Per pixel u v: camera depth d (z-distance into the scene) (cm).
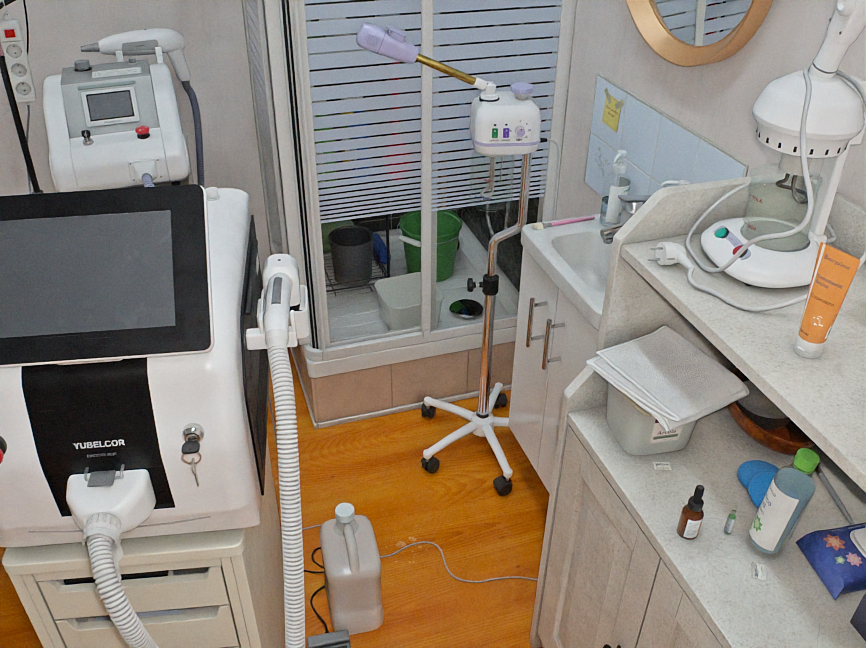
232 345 105.7
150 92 213.6
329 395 245.7
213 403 103.6
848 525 122.2
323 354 235.8
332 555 181.1
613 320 135.5
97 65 219.9
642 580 127.3
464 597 198.8
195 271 98.0
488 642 188.1
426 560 208.4
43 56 237.3
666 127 171.5
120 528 103.0
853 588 110.2
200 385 102.4
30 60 236.7
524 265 195.3
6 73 214.7
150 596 122.5
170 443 104.7
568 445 147.2
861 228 121.4
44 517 109.4
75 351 95.3
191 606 125.1
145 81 213.1
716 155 156.6
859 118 104.3
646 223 126.1
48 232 96.7
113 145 208.5
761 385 98.9
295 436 105.7
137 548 116.9
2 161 250.1
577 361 175.4
